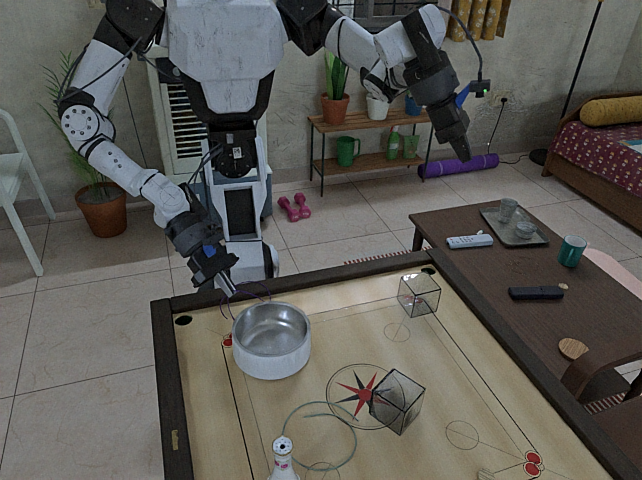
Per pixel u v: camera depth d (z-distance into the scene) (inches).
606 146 112.98
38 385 71.86
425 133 131.65
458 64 123.01
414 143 124.07
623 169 109.19
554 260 73.87
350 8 110.80
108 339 79.75
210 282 82.11
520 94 134.66
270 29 44.68
